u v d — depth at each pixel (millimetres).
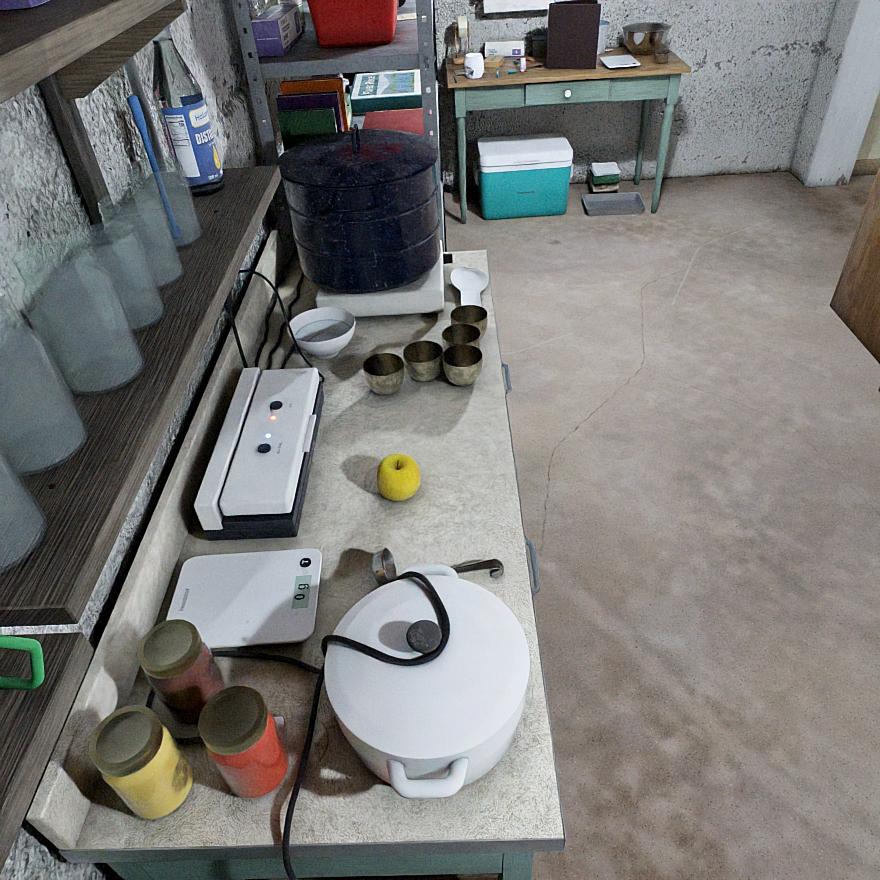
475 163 4134
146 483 1107
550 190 4016
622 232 3901
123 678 918
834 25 3857
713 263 3562
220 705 776
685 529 2222
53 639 446
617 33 3923
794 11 3855
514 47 3868
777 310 3184
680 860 1510
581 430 2622
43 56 469
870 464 2395
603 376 2875
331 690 793
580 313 3265
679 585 2059
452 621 832
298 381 1314
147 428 608
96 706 849
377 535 1127
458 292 1724
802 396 2699
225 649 980
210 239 907
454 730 743
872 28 3675
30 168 838
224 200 1010
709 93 4133
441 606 842
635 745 1706
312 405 1286
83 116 967
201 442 1235
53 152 889
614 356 2980
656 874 1492
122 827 806
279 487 1095
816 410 2631
